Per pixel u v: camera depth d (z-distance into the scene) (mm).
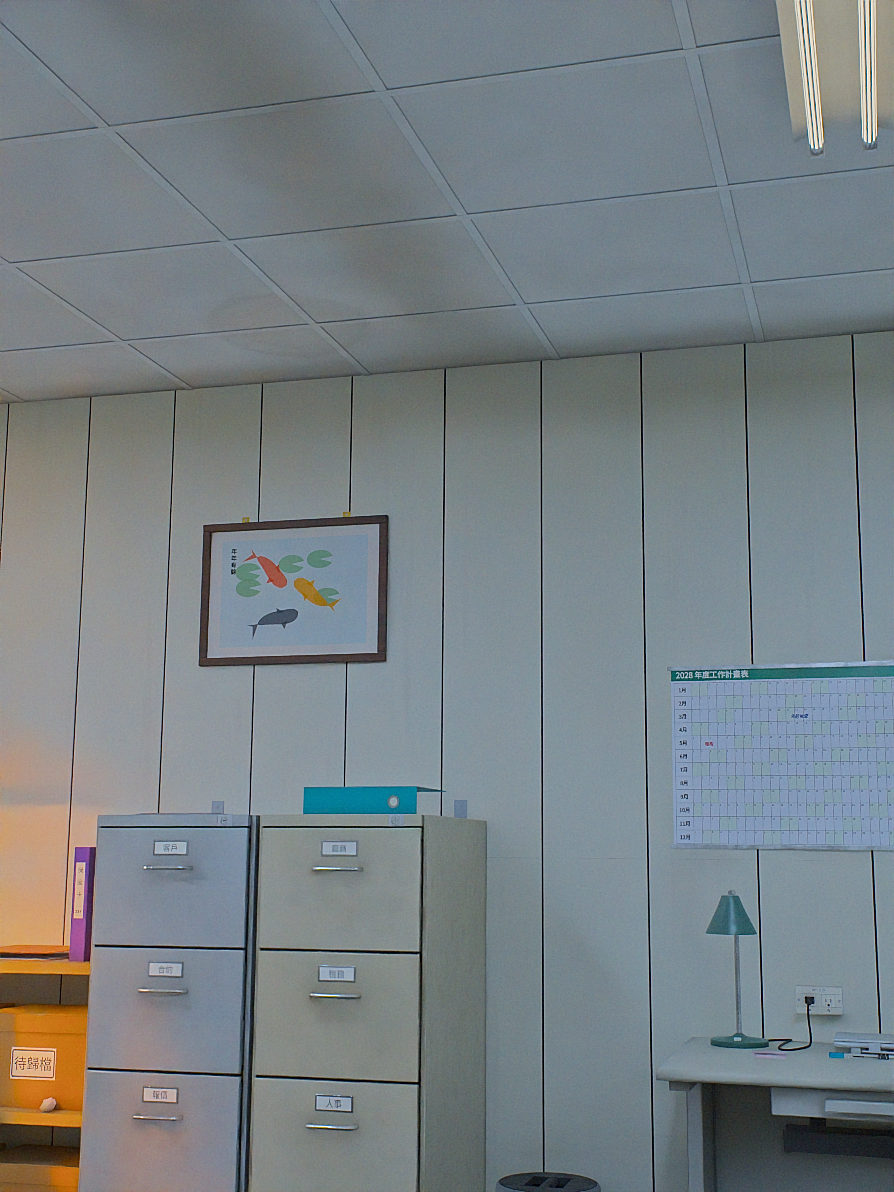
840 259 3841
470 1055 4162
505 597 4533
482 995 4308
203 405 4915
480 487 4612
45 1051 4303
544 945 4332
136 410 4979
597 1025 4256
